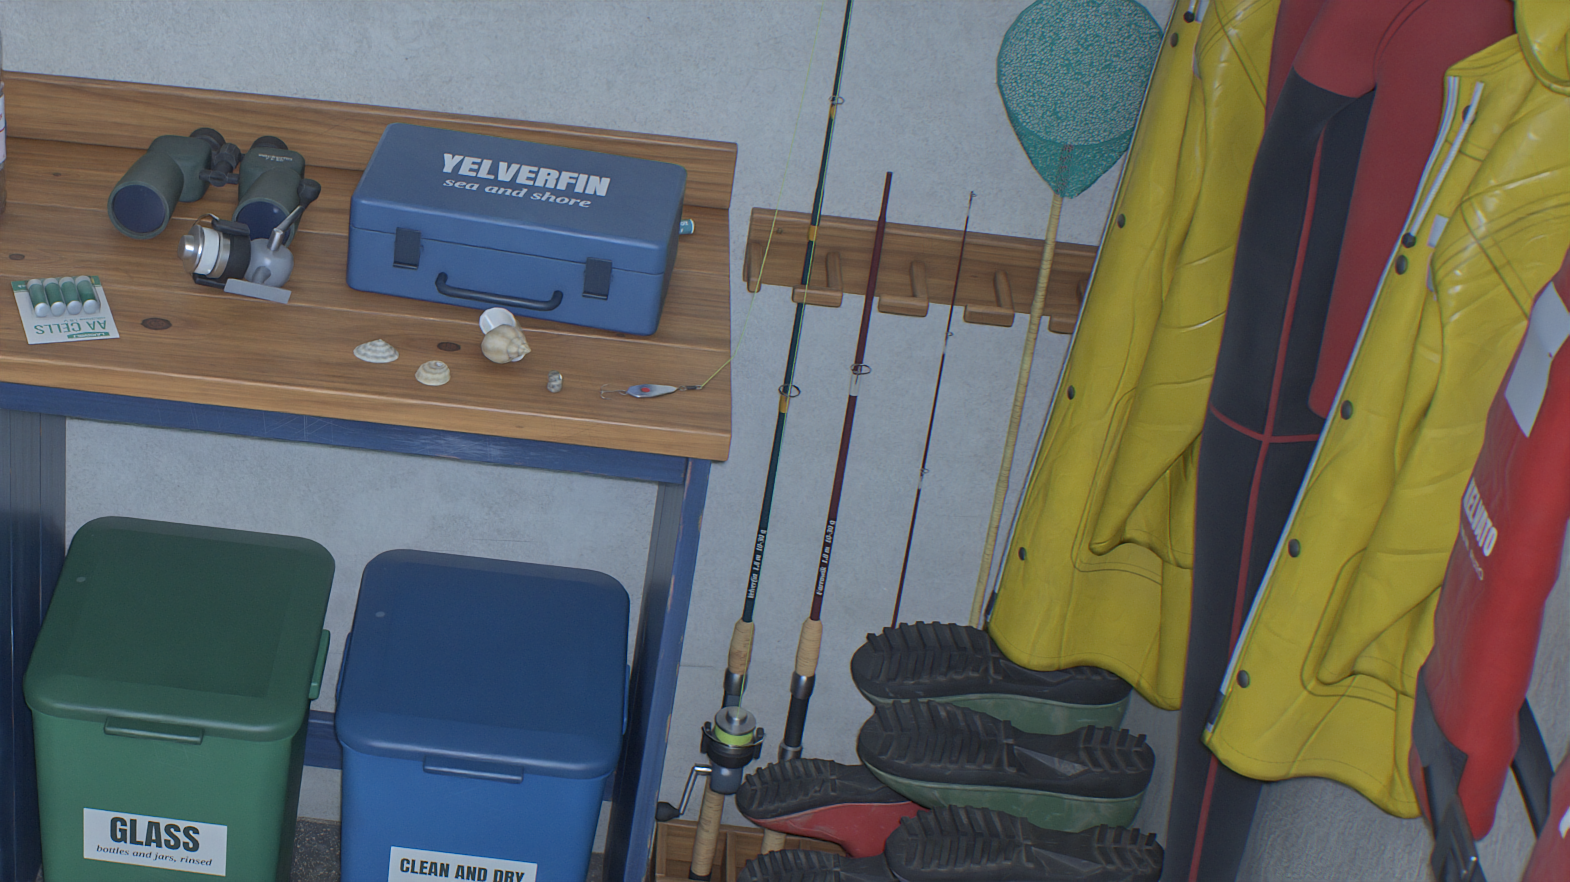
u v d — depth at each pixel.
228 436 3.057
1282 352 1.969
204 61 2.816
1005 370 2.863
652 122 2.775
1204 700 2.153
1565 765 1.361
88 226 2.714
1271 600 1.808
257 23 2.784
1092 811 2.635
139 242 2.689
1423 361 1.670
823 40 2.698
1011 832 2.533
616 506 3.028
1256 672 1.826
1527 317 1.616
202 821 2.830
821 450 2.950
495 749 2.715
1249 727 1.840
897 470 2.948
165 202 2.666
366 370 2.498
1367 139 1.862
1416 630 1.745
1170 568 2.472
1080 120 2.642
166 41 2.810
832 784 2.880
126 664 2.804
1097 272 2.431
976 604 2.952
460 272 2.578
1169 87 2.305
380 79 2.797
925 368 2.877
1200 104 2.271
